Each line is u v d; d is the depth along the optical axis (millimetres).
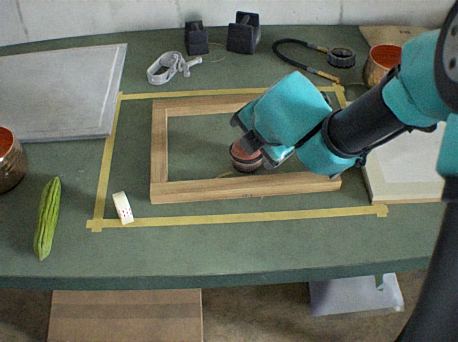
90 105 1052
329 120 608
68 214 858
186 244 815
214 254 801
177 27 1327
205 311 1457
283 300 1482
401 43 1194
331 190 896
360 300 1382
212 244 815
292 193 890
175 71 1150
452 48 328
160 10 1284
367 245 809
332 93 1103
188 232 832
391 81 454
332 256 795
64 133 989
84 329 1307
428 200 869
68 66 1167
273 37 1276
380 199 861
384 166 904
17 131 996
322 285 1396
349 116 556
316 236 825
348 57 1157
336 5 1300
